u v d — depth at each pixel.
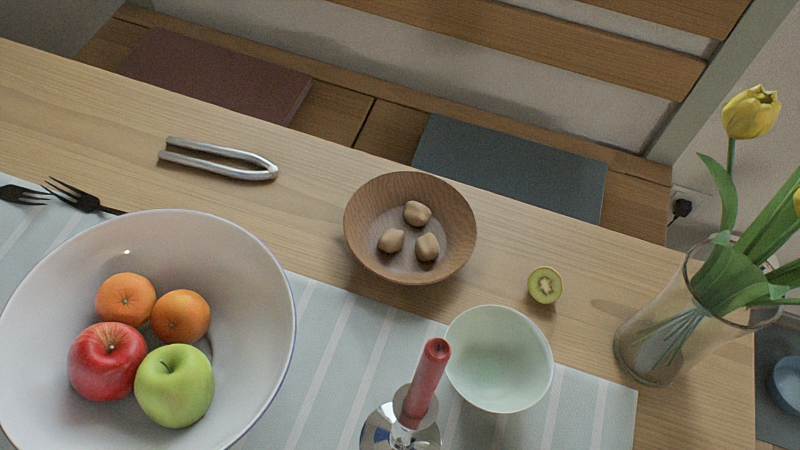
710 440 0.680
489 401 0.663
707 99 1.132
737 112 0.469
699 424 0.689
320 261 0.763
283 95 1.258
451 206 0.795
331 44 1.365
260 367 0.638
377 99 1.324
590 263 0.795
